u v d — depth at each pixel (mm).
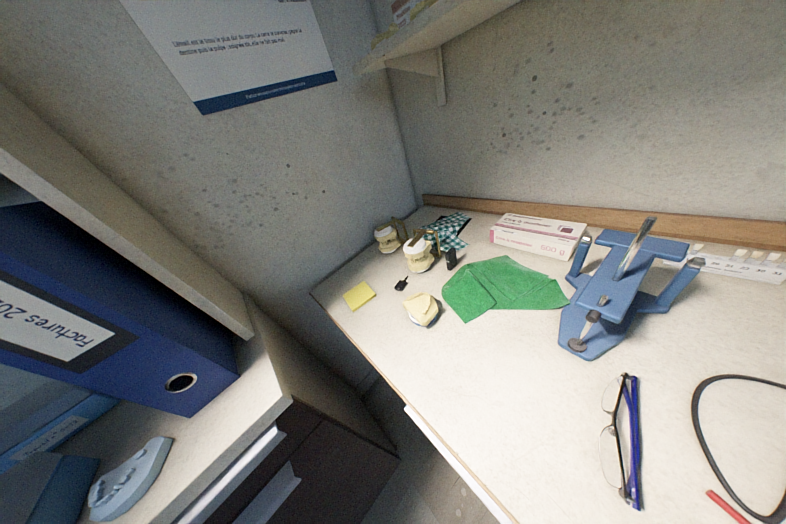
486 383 318
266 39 448
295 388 389
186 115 405
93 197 273
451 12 296
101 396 360
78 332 214
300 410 355
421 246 508
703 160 348
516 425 272
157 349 261
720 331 285
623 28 327
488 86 494
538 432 261
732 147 323
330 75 552
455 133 620
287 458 374
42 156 243
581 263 374
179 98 393
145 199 402
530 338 350
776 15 251
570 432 253
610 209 465
